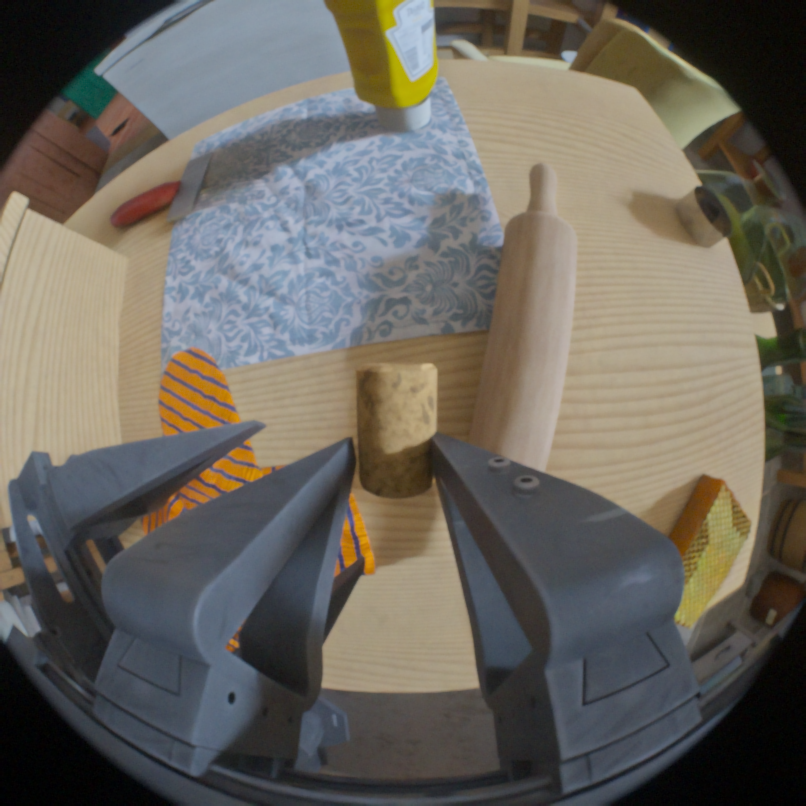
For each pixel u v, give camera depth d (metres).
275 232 0.194
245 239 0.197
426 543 0.178
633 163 0.164
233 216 0.199
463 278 0.178
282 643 0.054
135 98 0.550
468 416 0.178
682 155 0.155
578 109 0.170
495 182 0.178
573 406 0.170
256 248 0.196
